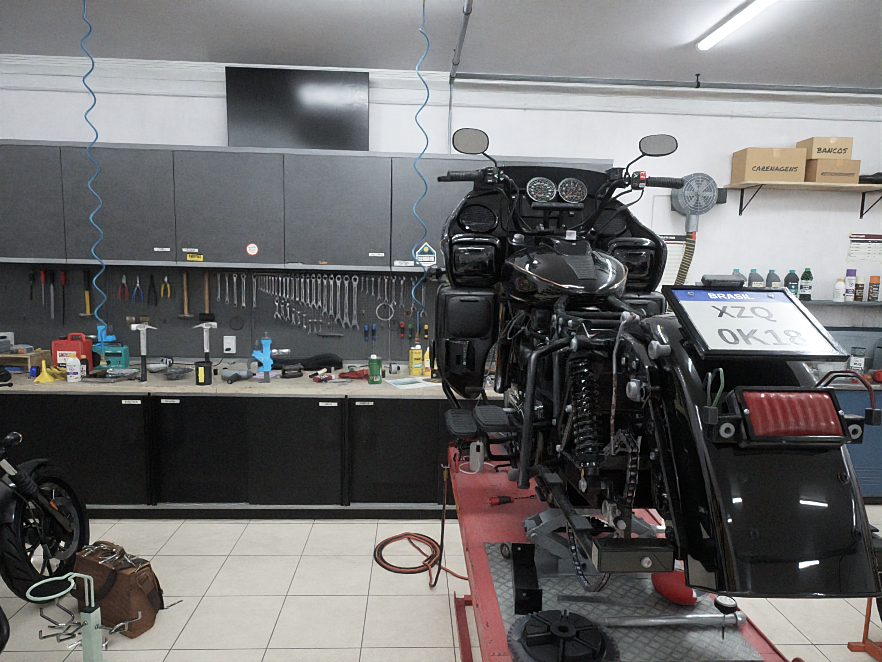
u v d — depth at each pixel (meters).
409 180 4.001
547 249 2.070
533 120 4.375
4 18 3.431
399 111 4.323
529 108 4.342
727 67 3.976
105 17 3.377
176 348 4.444
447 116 4.343
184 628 2.714
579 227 2.550
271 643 2.624
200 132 4.278
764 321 0.968
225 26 3.465
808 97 4.413
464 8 2.943
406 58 3.946
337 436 3.753
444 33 3.489
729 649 1.448
